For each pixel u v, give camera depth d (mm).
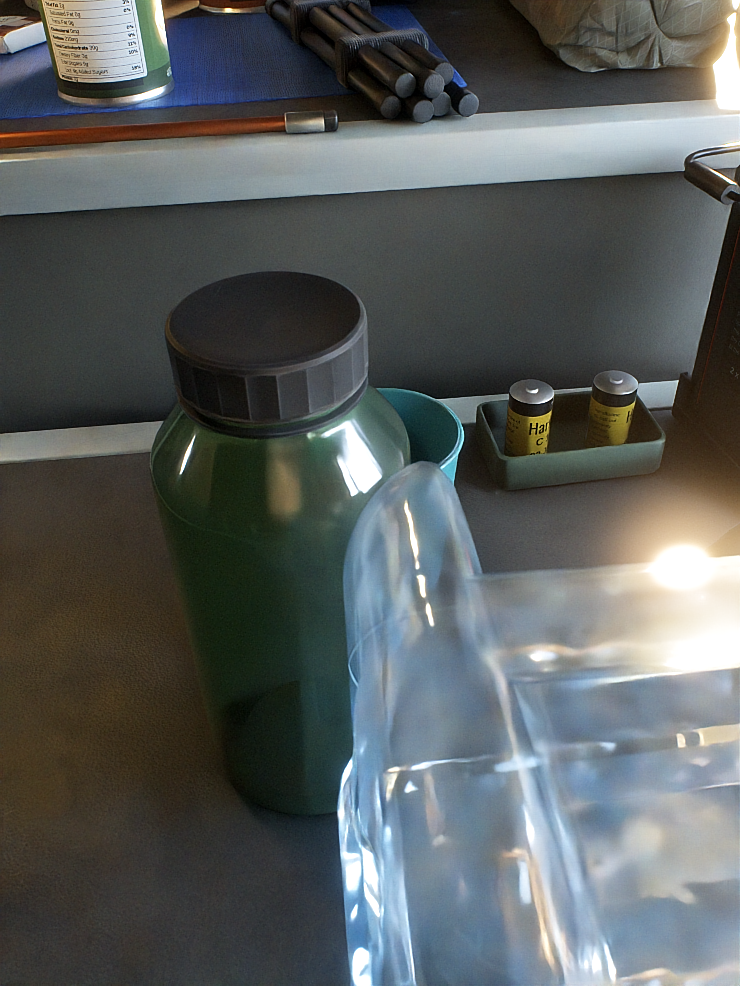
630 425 556
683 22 575
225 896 359
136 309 573
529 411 531
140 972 337
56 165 500
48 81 614
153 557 511
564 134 516
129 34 545
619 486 547
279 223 546
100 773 404
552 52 638
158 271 559
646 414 561
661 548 504
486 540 513
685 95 554
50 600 487
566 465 538
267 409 264
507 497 542
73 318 573
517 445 550
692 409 583
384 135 509
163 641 462
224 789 396
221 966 338
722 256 518
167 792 395
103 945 345
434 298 589
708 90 560
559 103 549
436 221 555
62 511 544
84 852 375
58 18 537
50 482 566
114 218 535
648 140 523
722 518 522
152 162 504
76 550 517
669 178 552
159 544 519
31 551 517
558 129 514
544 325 610
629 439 578
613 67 599
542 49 645
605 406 540
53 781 401
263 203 538
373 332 600
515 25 701
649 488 545
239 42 681
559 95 561
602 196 555
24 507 548
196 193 517
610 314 609
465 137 512
